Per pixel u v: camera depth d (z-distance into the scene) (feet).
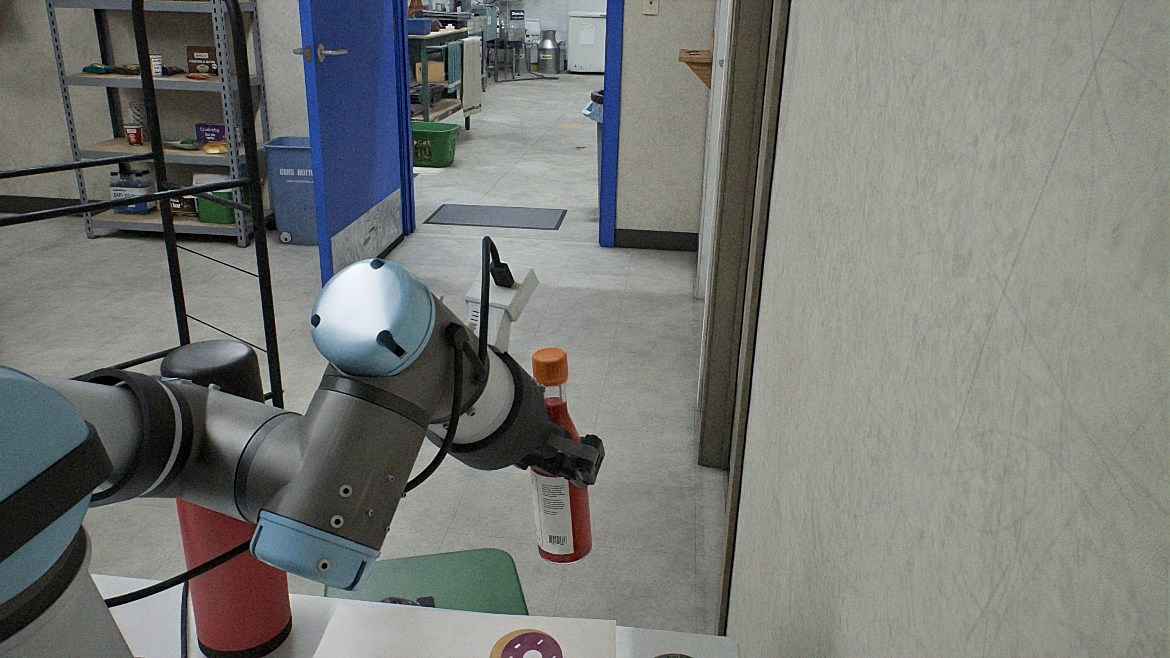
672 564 6.856
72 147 14.200
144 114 14.922
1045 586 0.886
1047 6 0.974
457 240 15.195
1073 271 0.869
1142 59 0.764
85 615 1.041
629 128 14.329
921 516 1.315
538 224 16.283
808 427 2.384
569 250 14.801
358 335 1.463
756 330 3.992
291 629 2.547
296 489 1.435
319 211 11.583
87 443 0.927
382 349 1.448
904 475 1.421
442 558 4.328
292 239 14.660
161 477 1.494
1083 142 0.866
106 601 1.508
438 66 31.171
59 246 14.276
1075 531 0.830
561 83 39.068
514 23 39.630
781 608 2.662
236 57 6.869
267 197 15.460
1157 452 0.702
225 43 13.405
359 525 1.442
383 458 1.474
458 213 16.895
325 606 2.644
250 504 1.488
